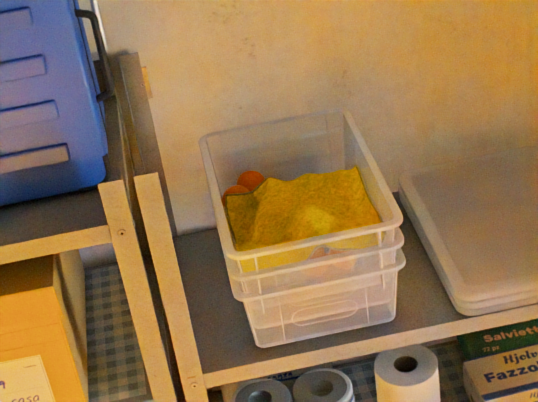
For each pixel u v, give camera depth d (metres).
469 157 2.072
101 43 1.561
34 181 1.587
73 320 1.756
